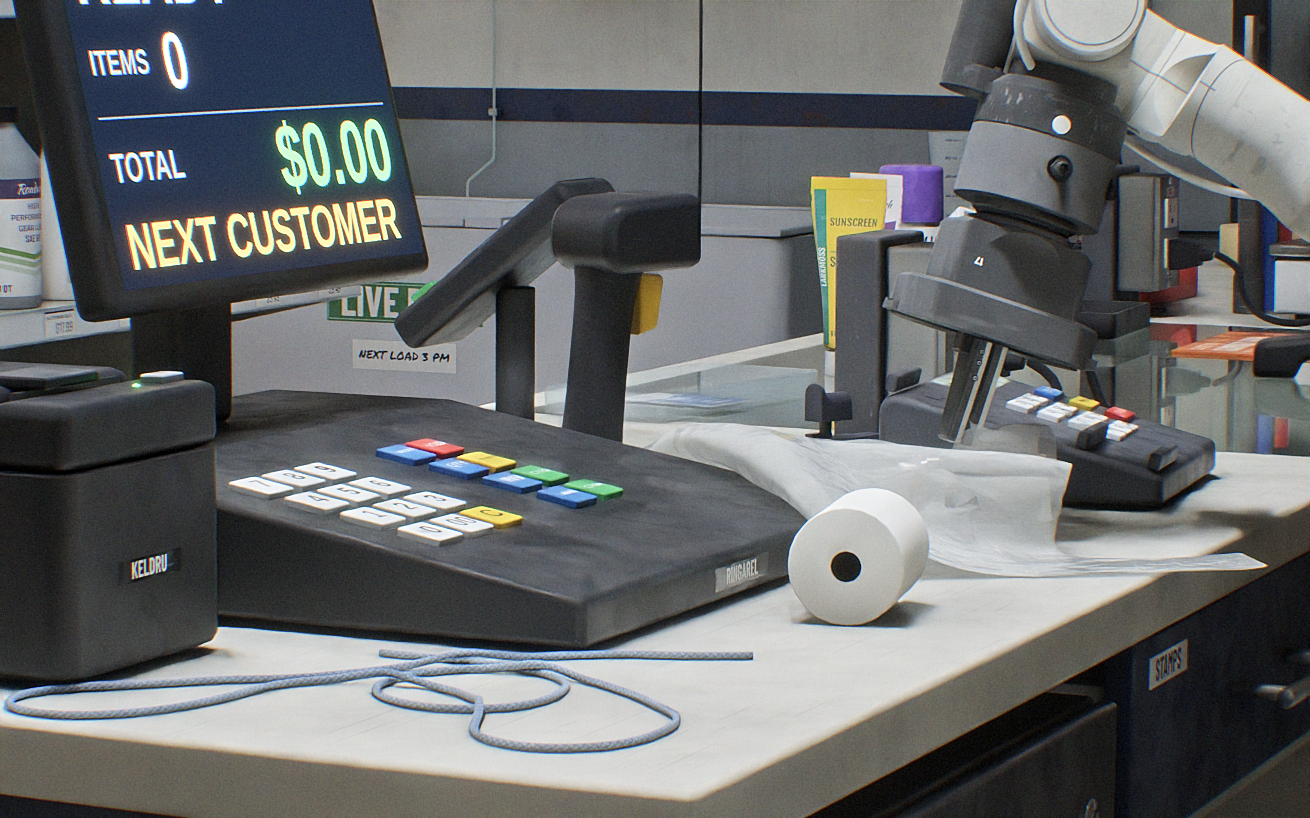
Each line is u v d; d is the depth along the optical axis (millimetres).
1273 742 2329
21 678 1664
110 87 1905
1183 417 2797
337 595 1813
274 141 2045
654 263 2276
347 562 1809
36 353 4767
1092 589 1974
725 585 1910
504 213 6280
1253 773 2362
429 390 6252
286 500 1852
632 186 6697
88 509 1660
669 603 1847
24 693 1642
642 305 2304
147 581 1709
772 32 6553
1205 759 2184
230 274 1977
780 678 1712
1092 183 2110
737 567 1923
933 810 1703
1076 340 2120
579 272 2284
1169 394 2962
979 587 1980
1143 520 2238
